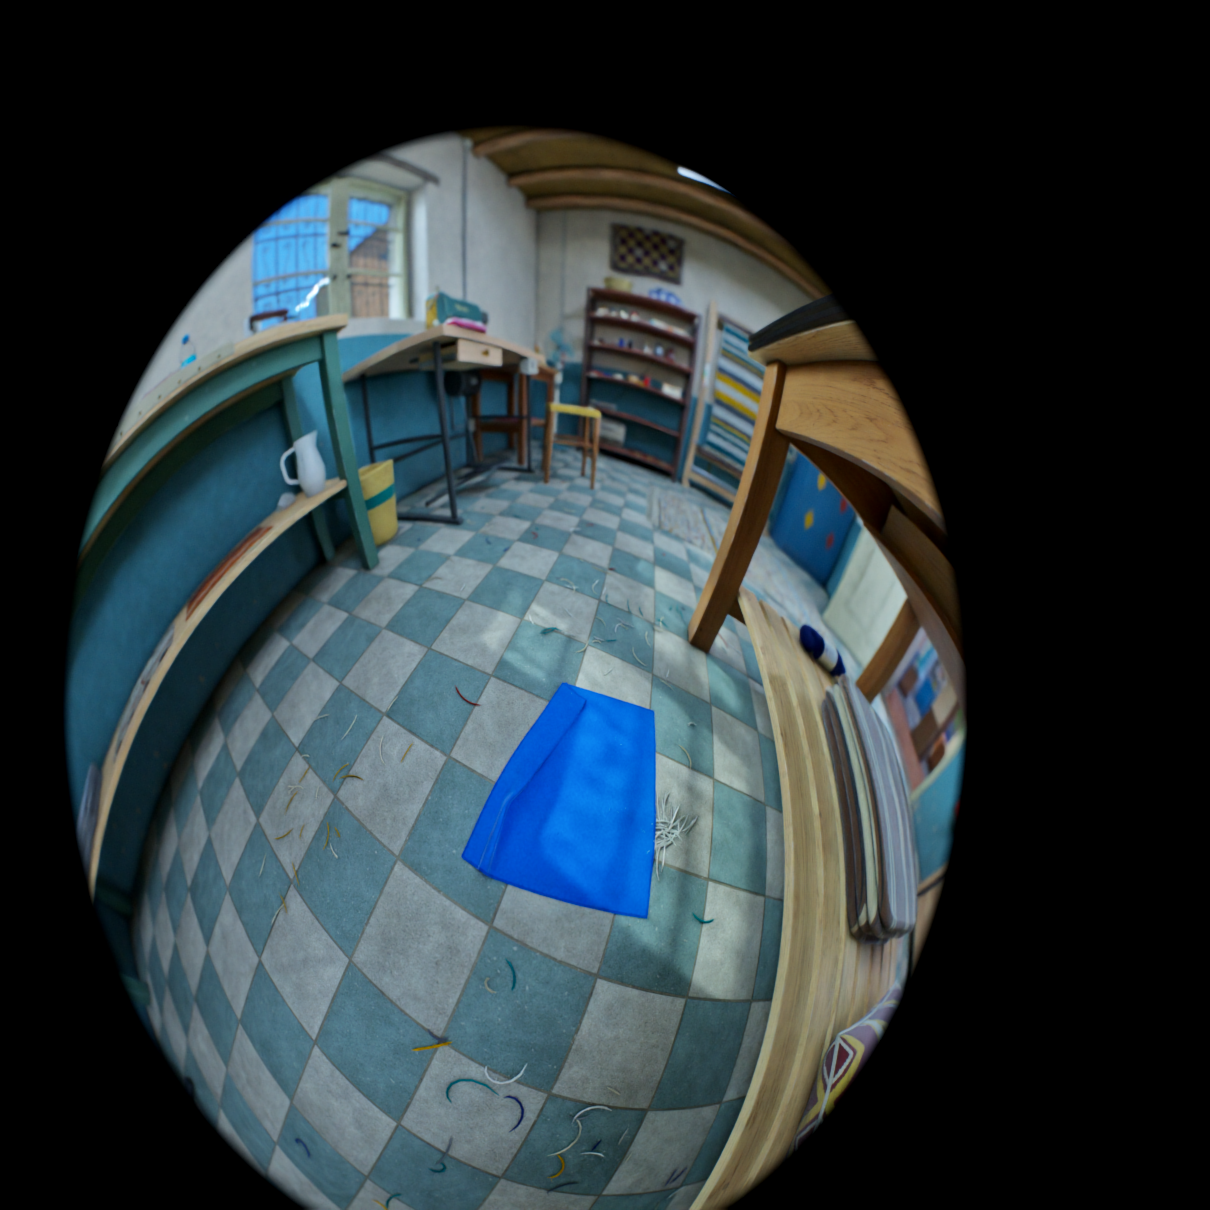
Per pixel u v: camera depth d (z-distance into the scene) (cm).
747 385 105.7
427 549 99.8
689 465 204.4
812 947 11.7
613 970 31.9
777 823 40.7
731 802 45.4
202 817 35.8
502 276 99.5
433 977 31.4
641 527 120.6
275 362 22.5
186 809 34.8
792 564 158.2
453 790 49.0
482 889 39.9
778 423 21.7
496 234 60.7
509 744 54.3
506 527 109.6
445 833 44.7
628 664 66.4
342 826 43.4
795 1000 9.0
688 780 49.2
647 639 72.1
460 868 41.6
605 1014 27.9
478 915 37.5
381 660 66.7
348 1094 15.3
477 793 48.9
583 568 91.3
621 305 123.6
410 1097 18.4
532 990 31.0
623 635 72.5
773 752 51.1
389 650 68.7
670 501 161.2
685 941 32.5
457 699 60.1
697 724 56.7
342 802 46.2
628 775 50.3
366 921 34.9
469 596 81.0
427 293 70.9
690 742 54.1
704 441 184.8
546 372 158.2
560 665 65.7
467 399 143.0
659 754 52.9
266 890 32.9
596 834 44.5
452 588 83.4
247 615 72.7
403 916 36.3
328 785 47.6
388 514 99.0
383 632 72.7
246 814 40.4
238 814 39.8
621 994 29.4
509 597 80.4
